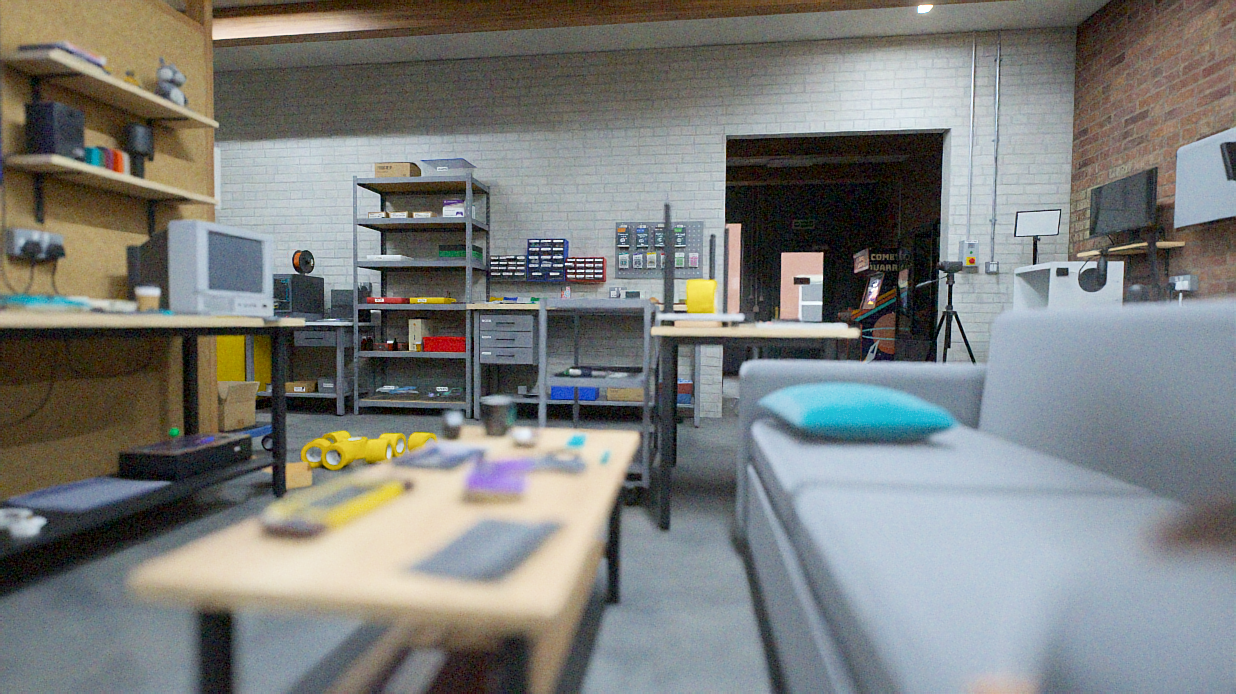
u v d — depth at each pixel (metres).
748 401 1.793
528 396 4.542
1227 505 0.073
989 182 4.398
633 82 4.727
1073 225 4.289
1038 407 0.112
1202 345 0.983
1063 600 0.267
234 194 5.233
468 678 0.928
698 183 4.688
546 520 0.791
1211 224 3.149
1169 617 0.229
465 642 1.057
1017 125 4.360
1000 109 4.372
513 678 0.651
